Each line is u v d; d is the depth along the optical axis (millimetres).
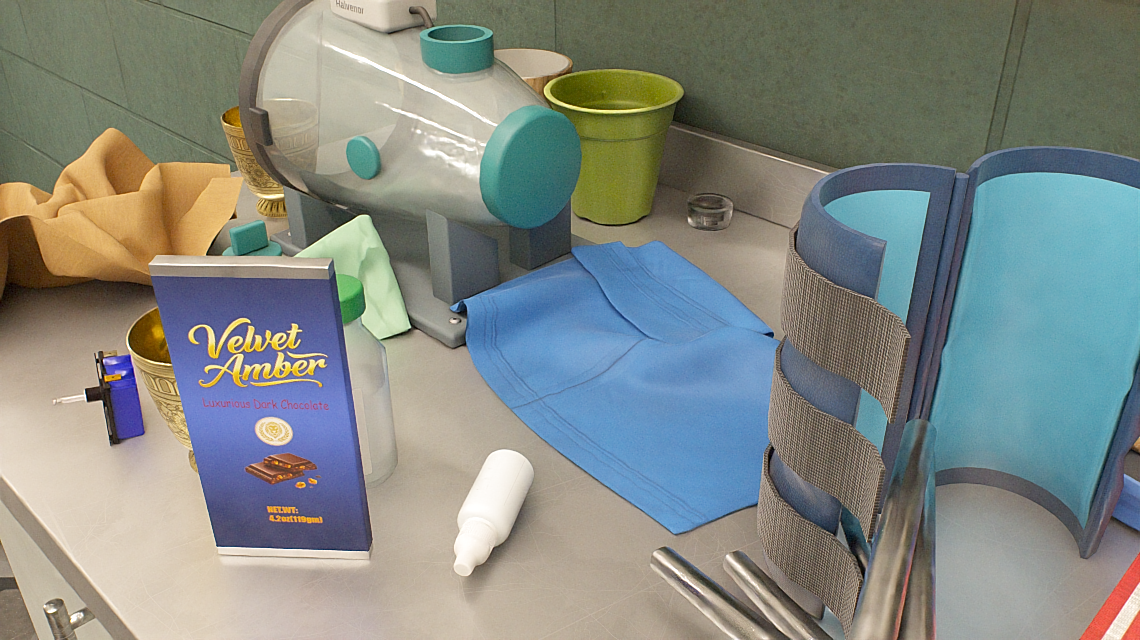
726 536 532
